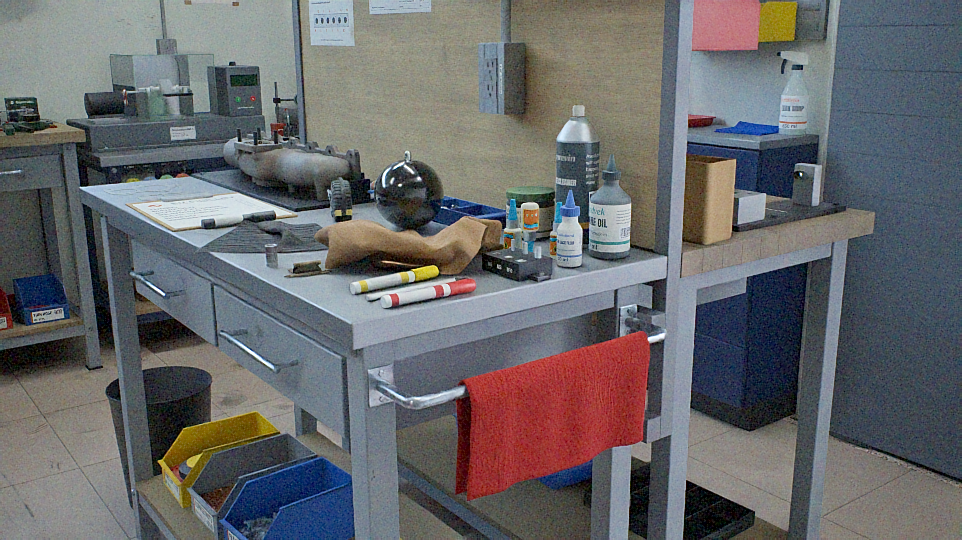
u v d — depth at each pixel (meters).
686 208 1.459
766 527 1.964
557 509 2.043
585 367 1.228
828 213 1.686
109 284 2.081
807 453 1.821
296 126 4.299
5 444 2.852
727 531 1.883
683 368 1.508
